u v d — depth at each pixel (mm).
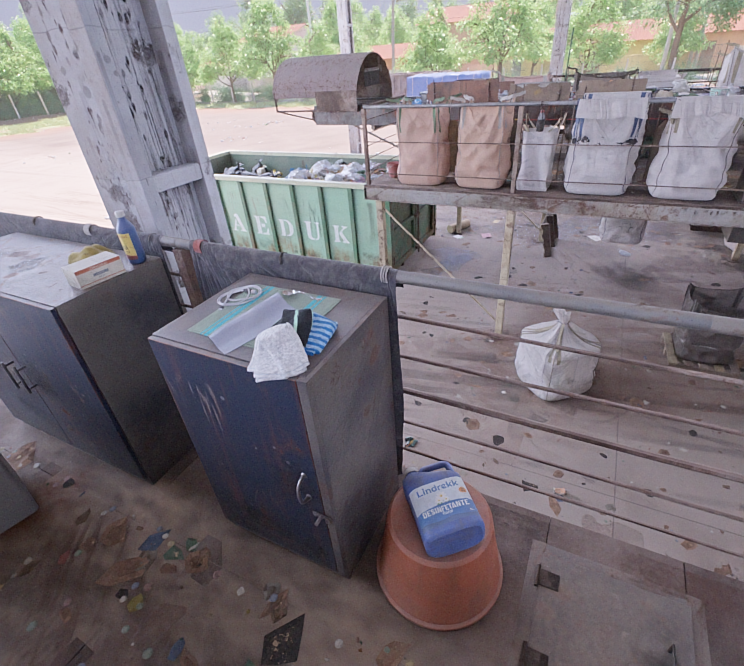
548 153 5178
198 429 1421
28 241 2061
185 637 1441
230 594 1549
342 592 1531
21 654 1429
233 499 1599
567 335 5159
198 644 1421
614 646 1335
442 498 1339
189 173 2246
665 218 4827
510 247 5840
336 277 1454
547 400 5369
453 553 1312
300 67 7520
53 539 1778
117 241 1902
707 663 1290
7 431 2345
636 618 1395
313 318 1202
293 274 1536
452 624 1404
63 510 1895
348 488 1388
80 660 1403
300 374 1061
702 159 4549
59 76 1885
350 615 1466
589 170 5008
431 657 1349
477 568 1336
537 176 5406
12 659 1418
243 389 1169
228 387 1198
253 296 1411
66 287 1586
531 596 1476
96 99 1857
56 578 1639
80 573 1650
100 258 1618
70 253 1887
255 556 1663
